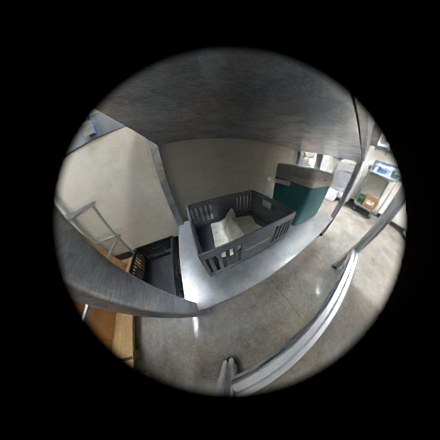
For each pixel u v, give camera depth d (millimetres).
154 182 408
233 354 201
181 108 96
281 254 369
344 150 210
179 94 62
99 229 336
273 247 404
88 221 274
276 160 651
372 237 214
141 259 478
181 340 235
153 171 376
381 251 372
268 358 117
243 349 217
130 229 460
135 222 459
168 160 383
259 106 106
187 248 420
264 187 766
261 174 676
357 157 211
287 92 59
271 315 324
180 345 216
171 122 137
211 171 518
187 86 52
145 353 146
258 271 321
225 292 267
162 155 355
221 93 74
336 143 181
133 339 161
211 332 279
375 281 239
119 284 52
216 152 463
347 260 300
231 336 265
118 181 303
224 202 503
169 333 250
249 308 366
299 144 371
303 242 406
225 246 230
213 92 71
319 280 408
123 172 297
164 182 389
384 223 157
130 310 54
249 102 97
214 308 372
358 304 209
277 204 410
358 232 645
